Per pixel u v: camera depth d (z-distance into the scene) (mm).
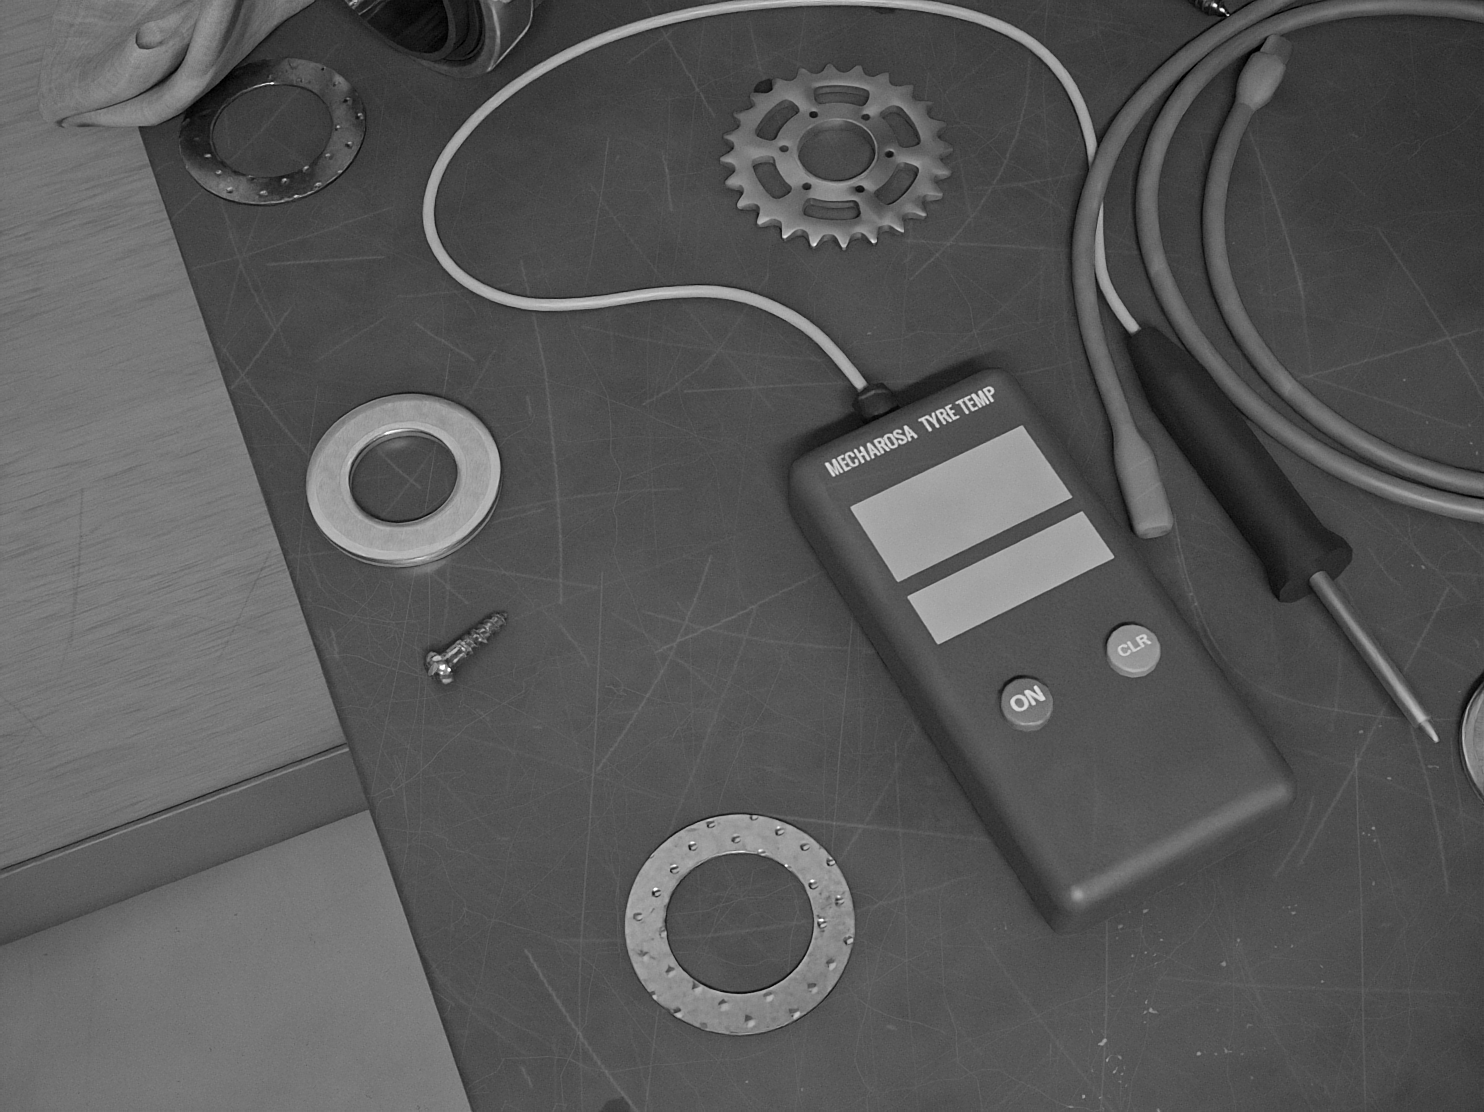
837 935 560
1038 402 638
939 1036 548
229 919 1496
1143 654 562
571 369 648
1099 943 559
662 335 653
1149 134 684
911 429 601
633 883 570
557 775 585
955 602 575
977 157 682
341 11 718
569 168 684
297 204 680
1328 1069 542
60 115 701
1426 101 688
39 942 1492
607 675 599
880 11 712
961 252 664
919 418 603
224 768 1415
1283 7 705
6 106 885
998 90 695
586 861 573
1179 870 550
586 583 613
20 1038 1460
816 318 654
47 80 701
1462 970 553
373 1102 1433
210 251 672
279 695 1364
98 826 1415
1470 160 676
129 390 1063
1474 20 700
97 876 1459
